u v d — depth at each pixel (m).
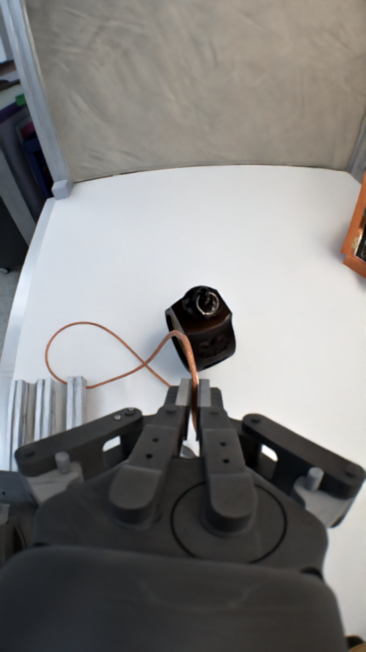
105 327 0.361
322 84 0.405
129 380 0.319
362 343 0.314
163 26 0.314
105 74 0.402
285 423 0.270
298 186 0.557
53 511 0.053
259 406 0.286
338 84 0.395
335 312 0.348
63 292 0.409
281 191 0.542
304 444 0.078
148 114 0.497
